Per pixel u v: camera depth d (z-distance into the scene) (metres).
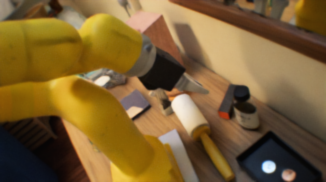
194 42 0.745
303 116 0.519
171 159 0.551
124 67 0.416
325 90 0.415
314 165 0.481
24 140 2.108
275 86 0.541
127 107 0.779
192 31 0.708
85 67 0.435
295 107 0.525
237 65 0.623
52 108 0.459
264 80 0.563
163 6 0.756
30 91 0.435
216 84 0.724
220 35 0.598
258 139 0.544
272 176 0.498
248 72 0.601
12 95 0.412
